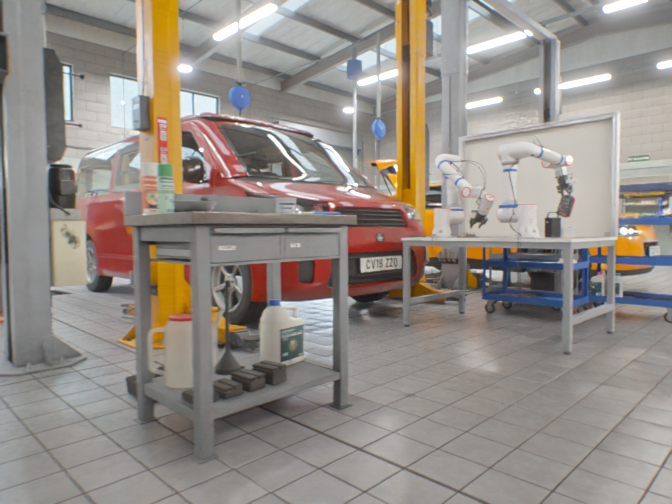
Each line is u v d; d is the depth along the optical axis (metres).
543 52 8.251
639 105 12.171
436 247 7.168
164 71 3.269
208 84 13.265
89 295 5.873
